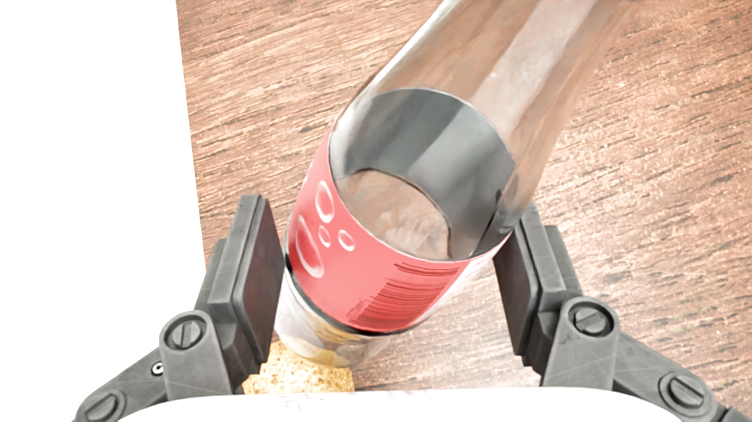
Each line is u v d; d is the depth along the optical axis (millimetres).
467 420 76
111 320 348
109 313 351
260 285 130
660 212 338
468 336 316
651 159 356
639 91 383
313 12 459
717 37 398
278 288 149
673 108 373
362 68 423
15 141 432
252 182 384
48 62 472
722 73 382
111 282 361
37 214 395
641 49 401
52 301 360
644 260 325
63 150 422
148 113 429
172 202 386
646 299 314
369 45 434
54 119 439
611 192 348
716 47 394
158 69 452
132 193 394
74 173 409
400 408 78
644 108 376
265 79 429
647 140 364
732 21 404
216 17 471
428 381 306
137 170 404
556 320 111
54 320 353
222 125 412
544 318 112
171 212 382
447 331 318
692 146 357
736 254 320
